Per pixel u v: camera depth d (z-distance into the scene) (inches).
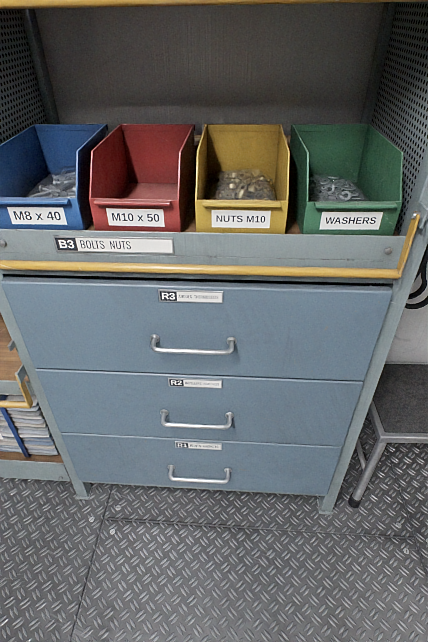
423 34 25.29
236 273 26.53
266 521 46.23
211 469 41.81
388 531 45.16
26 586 41.41
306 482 42.09
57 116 37.28
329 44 32.95
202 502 48.09
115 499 48.54
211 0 17.91
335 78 34.38
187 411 36.25
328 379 32.58
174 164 33.07
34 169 31.98
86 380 34.61
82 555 43.66
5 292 29.30
